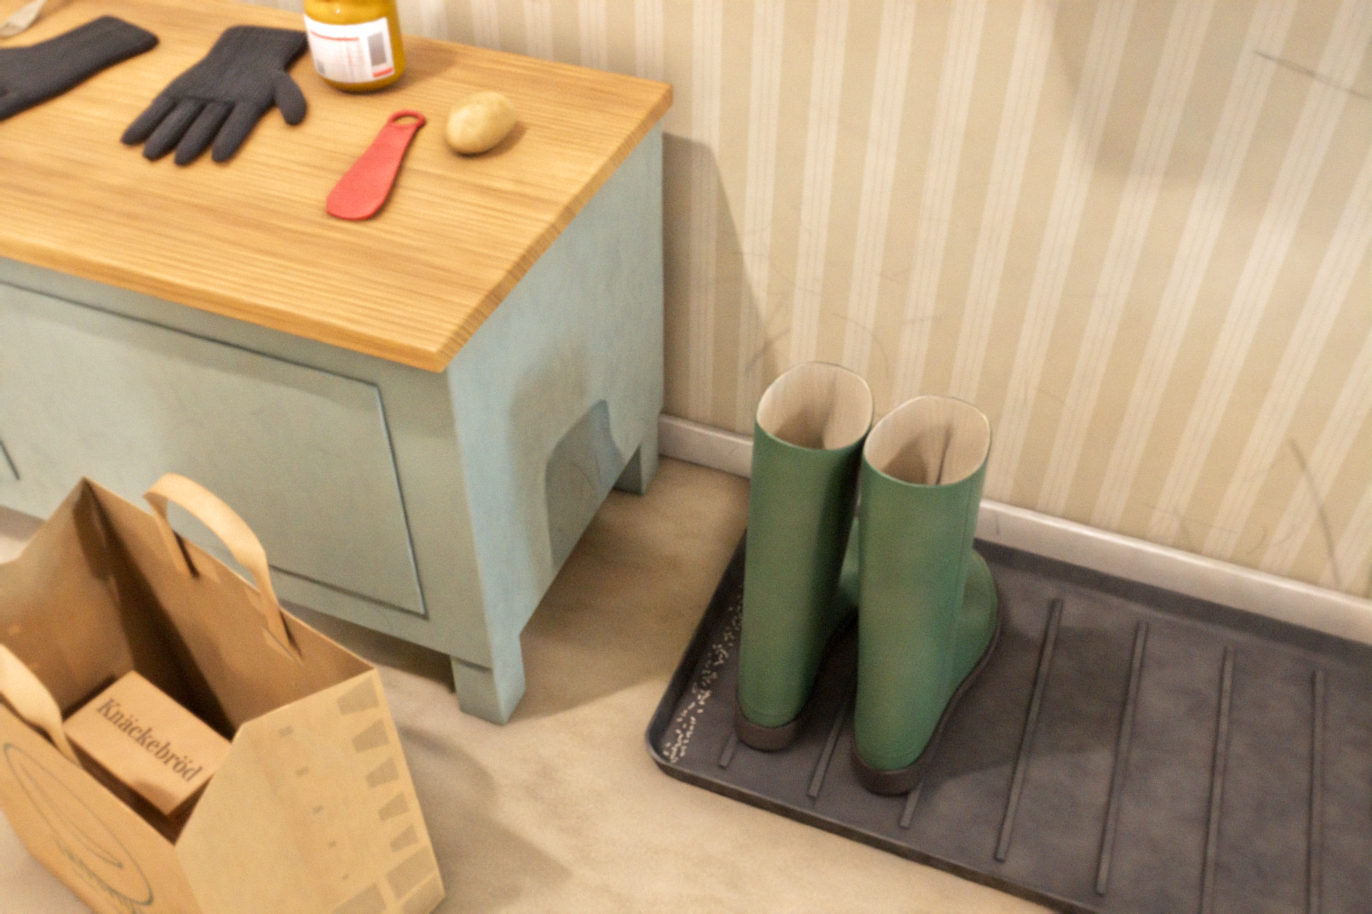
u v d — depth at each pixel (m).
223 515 0.788
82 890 0.948
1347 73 0.881
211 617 0.924
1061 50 0.945
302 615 1.198
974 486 0.841
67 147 0.953
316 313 0.800
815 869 1.009
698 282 1.214
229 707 1.043
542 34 1.101
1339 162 0.922
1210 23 0.894
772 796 1.054
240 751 0.747
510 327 0.894
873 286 1.143
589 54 1.097
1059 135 0.987
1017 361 1.138
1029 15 0.937
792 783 1.063
